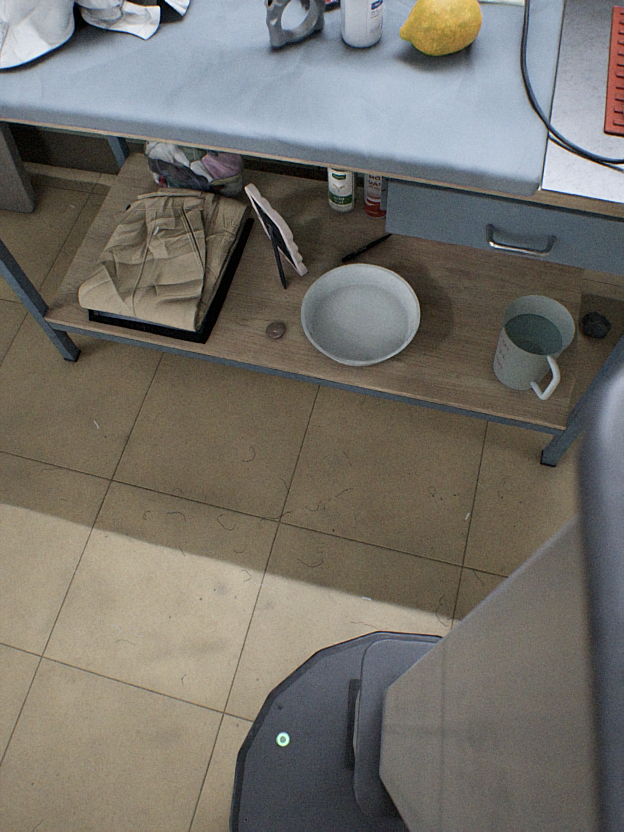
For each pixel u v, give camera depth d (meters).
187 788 1.229
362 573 1.389
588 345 1.595
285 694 1.055
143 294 1.369
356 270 1.432
